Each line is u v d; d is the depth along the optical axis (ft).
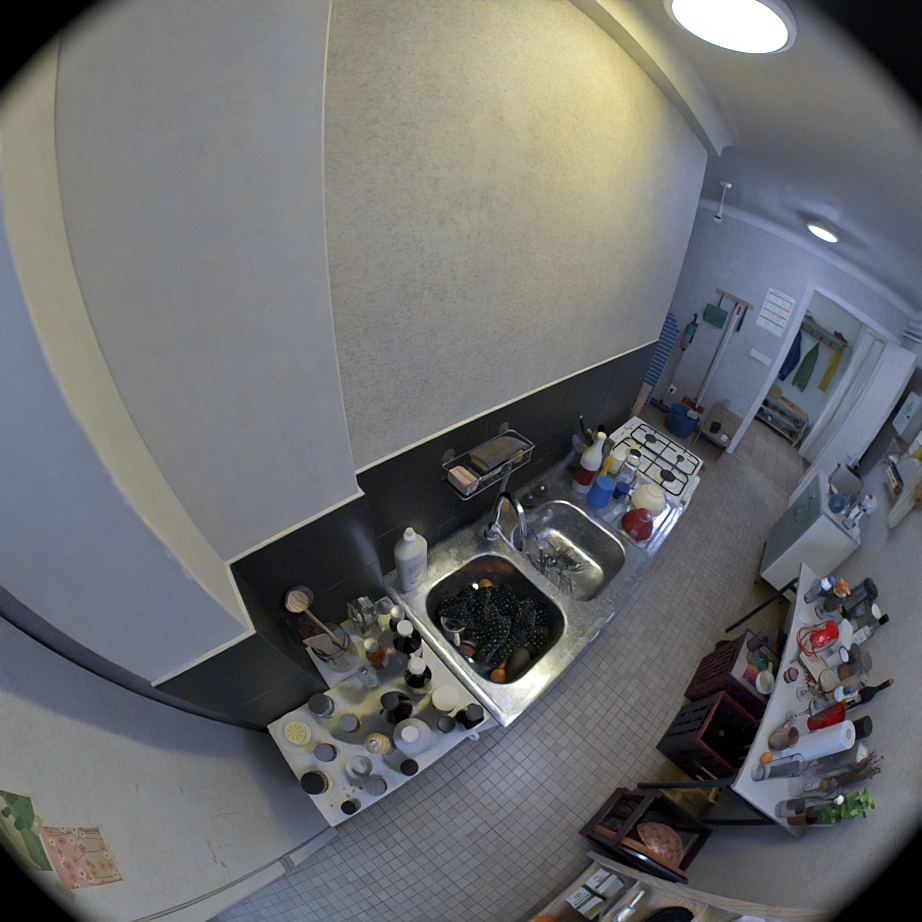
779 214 4.586
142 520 0.793
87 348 0.638
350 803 1.641
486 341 2.451
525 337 2.731
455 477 2.794
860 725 1.291
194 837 0.951
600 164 1.965
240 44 0.382
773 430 12.193
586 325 3.289
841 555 4.125
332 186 1.138
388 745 1.832
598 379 4.225
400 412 2.304
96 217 0.495
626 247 2.926
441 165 1.361
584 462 4.126
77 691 0.971
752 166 2.919
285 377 1.401
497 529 3.456
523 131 1.443
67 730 0.692
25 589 0.490
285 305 1.206
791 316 6.612
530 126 1.437
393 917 1.912
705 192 6.258
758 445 10.971
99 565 0.716
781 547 5.618
